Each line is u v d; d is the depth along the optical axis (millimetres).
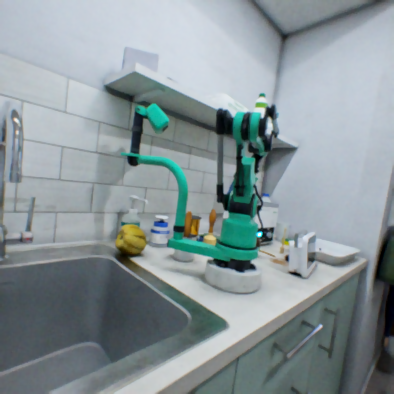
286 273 753
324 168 1255
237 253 571
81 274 662
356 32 1178
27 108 639
